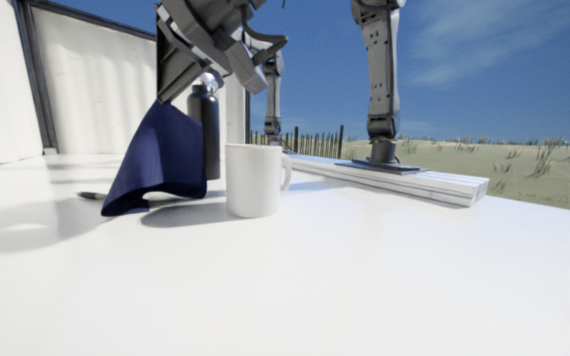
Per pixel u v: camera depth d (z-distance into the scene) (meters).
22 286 0.129
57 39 0.798
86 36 0.847
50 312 0.112
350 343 0.102
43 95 0.783
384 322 0.115
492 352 0.101
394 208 0.325
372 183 0.492
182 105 1.113
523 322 0.119
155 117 0.247
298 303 0.126
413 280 0.152
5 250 0.166
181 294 0.128
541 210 0.353
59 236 0.192
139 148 0.231
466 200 0.351
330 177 0.588
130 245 0.182
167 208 0.278
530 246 0.216
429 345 0.103
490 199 0.415
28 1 0.720
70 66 0.835
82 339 0.098
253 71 0.205
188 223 0.233
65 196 0.309
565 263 0.186
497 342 0.106
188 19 0.180
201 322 0.110
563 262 0.187
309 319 0.115
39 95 0.778
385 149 0.511
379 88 0.453
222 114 1.255
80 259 0.159
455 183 0.362
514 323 0.118
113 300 0.121
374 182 0.487
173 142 0.268
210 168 0.463
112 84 0.925
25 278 0.136
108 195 0.226
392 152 0.513
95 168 0.556
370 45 0.417
